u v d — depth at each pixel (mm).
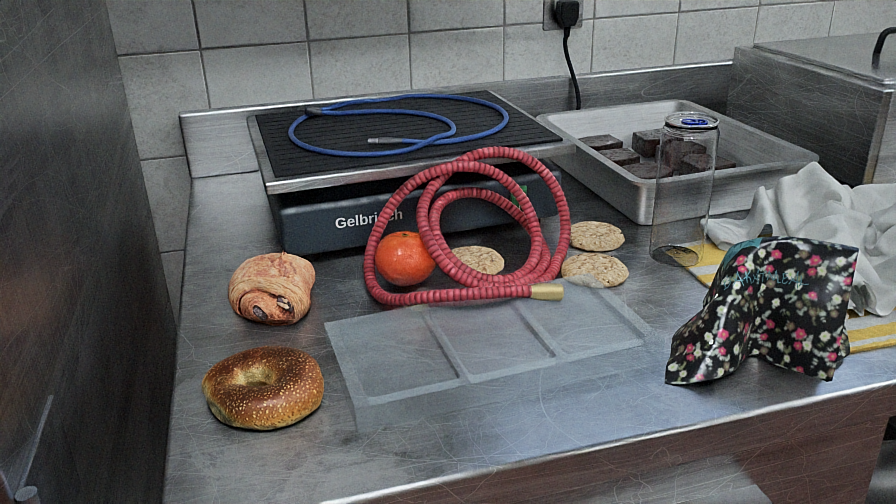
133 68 1064
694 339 641
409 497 534
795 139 1073
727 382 629
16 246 487
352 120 972
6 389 434
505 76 1215
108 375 689
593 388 627
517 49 1202
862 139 953
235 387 601
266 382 630
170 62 1073
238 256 880
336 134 917
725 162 1026
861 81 952
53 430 497
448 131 914
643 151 1138
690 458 595
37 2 629
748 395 612
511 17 1177
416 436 579
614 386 629
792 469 653
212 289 807
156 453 868
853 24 1347
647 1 1226
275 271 747
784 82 1080
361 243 853
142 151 1115
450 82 1195
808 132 1046
